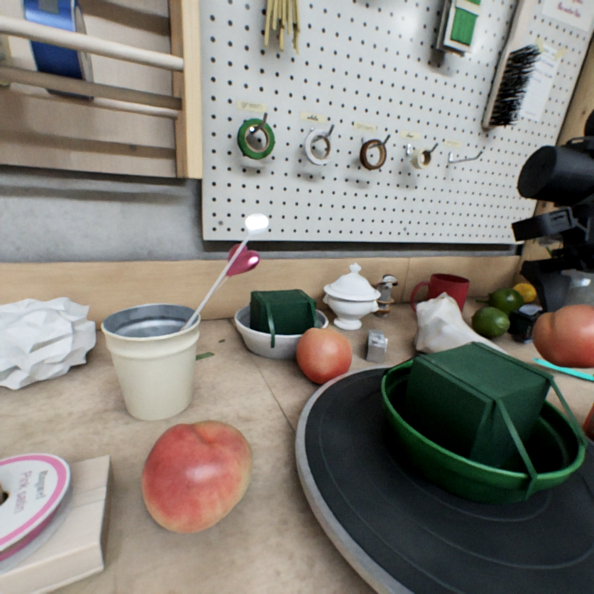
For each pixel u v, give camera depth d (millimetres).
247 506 270
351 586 221
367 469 265
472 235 820
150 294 566
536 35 690
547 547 216
